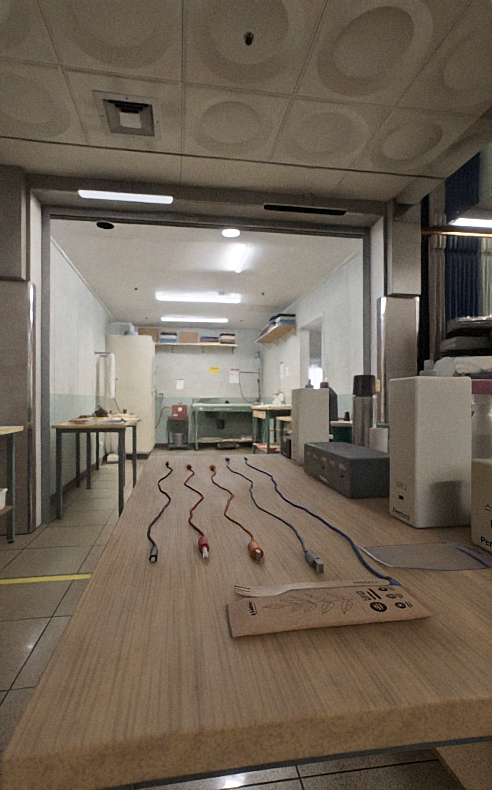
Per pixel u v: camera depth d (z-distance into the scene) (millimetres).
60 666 296
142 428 6437
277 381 7118
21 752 226
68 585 2059
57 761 228
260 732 246
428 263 3386
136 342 6420
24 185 2818
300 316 5785
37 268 2992
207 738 241
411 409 620
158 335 8093
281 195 3134
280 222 3371
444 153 2589
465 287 3391
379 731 257
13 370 2833
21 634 1633
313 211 3122
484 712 268
